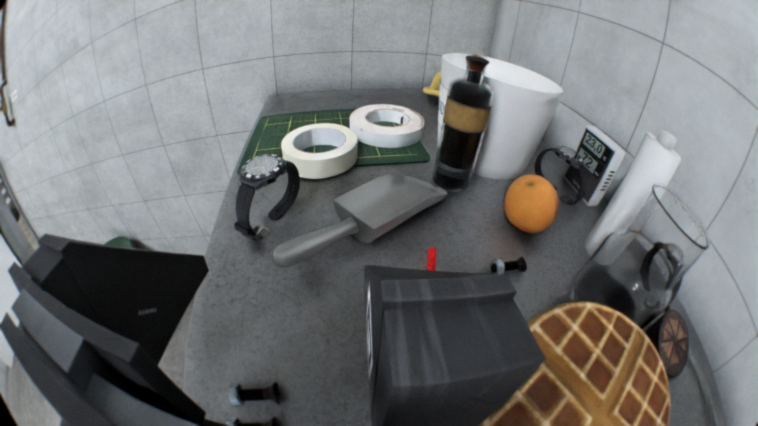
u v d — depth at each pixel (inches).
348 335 8.00
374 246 10.95
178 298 3.70
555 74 17.81
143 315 2.64
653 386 3.45
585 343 4.97
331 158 13.41
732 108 3.97
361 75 25.70
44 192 18.14
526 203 10.65
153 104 20.73
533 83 15.92
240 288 8.79
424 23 23.11
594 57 13.44
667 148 6.57
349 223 10.31
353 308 8.77
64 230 24.26
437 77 22.58
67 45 9.99
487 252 11.04
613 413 3.32
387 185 13.15
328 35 22.20
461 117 11.30
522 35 20.40
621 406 3.41
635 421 2.88
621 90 11.98
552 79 18.29
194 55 19.39
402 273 2.54
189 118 23.41
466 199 13.68
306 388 6.48
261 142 16.66
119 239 28.78
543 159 18.07
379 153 16.26
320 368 7.04
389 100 24.00
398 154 16.32
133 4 12.70
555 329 5.42
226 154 27.58
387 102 23.54
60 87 12.38
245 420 5.31
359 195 12.20
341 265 10.11
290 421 5.61
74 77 13.18
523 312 8.81
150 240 32.28
